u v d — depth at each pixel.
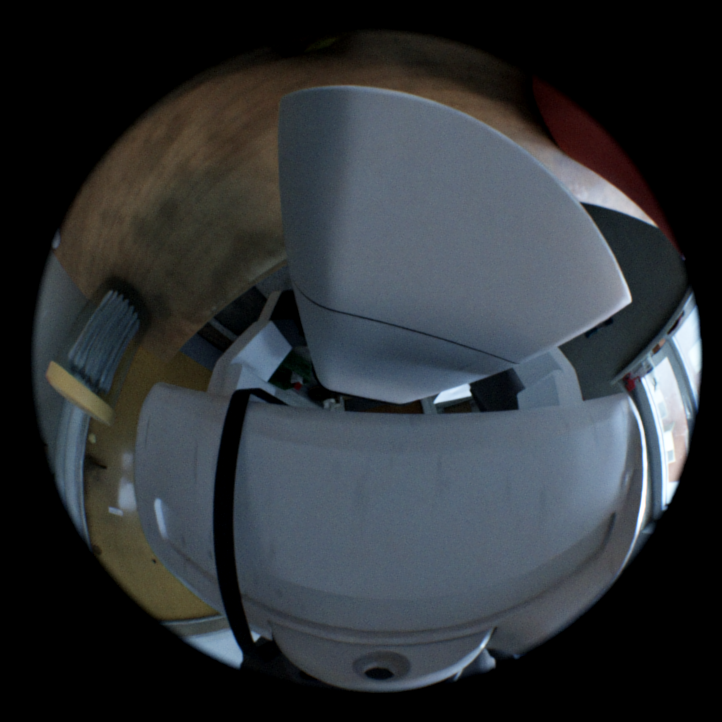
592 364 0.656
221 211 0.059
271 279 0.877
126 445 0.355
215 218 0.060
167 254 0.062
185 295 0.090
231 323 1.049
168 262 0.067
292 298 0.062
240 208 0.061
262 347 0.060
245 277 0.095
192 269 0.078
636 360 0.245
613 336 0.433
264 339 0.059
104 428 0.251
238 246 0.078
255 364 0.060
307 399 1.962
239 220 0.066
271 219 0.071
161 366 0.709
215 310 0.109
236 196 0.055
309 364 1.538
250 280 0.098
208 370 1.071
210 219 0.059
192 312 0.103
